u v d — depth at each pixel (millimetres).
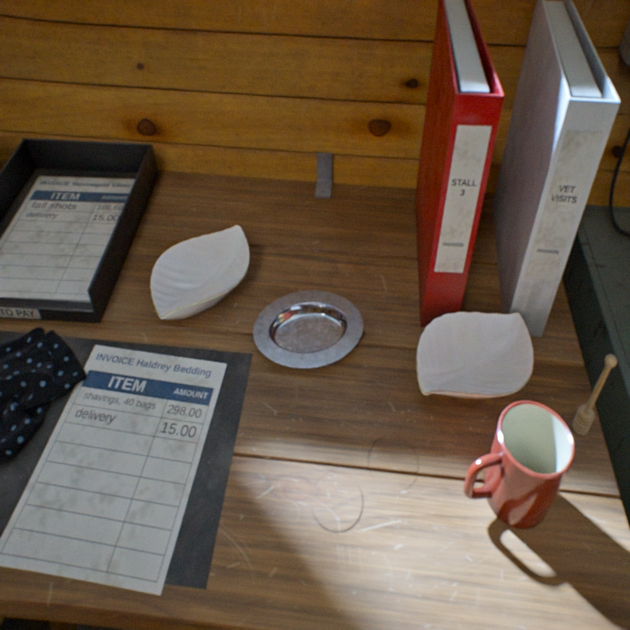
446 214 705
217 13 893
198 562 611
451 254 741
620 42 858
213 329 820
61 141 1027
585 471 679
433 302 793
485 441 704
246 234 953
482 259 912
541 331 803
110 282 856
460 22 750
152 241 942
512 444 663
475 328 783
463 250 735
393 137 986
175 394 748
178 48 933
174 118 1010
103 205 990
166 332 817
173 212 990
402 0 853
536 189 706
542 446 643
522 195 778
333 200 1011
